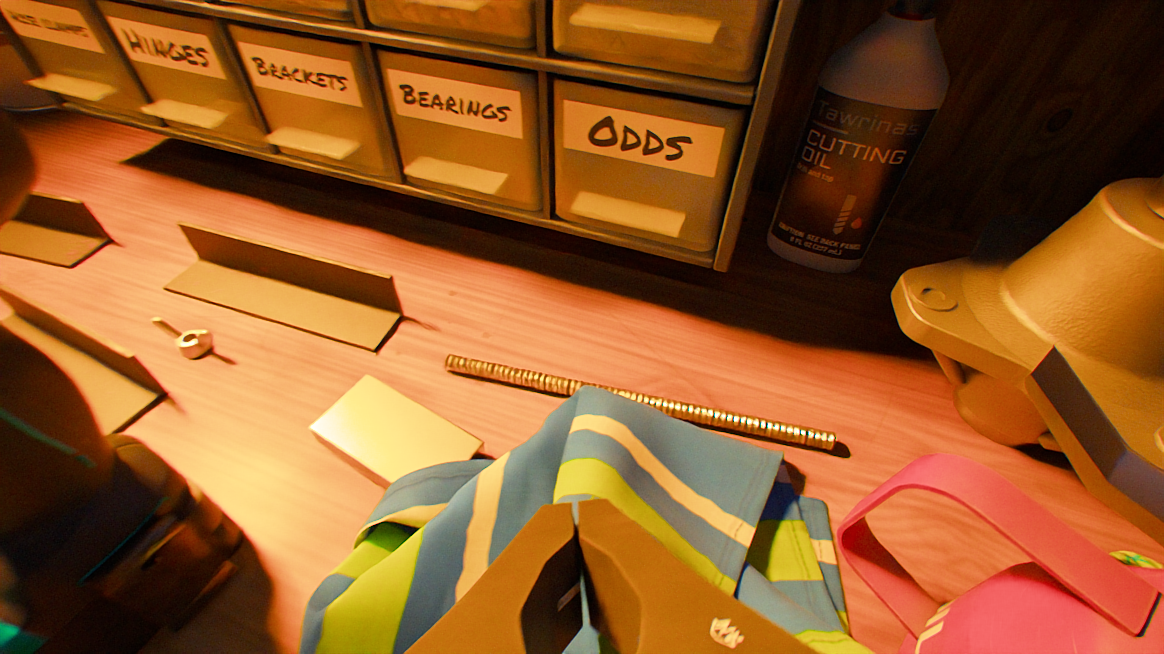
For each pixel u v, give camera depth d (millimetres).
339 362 299
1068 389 125
